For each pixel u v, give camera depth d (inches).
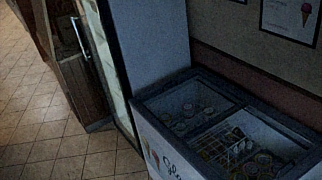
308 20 50.31
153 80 82.55
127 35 71.15
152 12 72.14
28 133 124.00
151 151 78.21
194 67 91.25
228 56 73.80
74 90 105.77
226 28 70.09
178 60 84.42
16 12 219.85
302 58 55.21
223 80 76.87
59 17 99.85
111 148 109.63
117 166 101.97
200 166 54.95
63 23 101.57
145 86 81.90
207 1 71.68
